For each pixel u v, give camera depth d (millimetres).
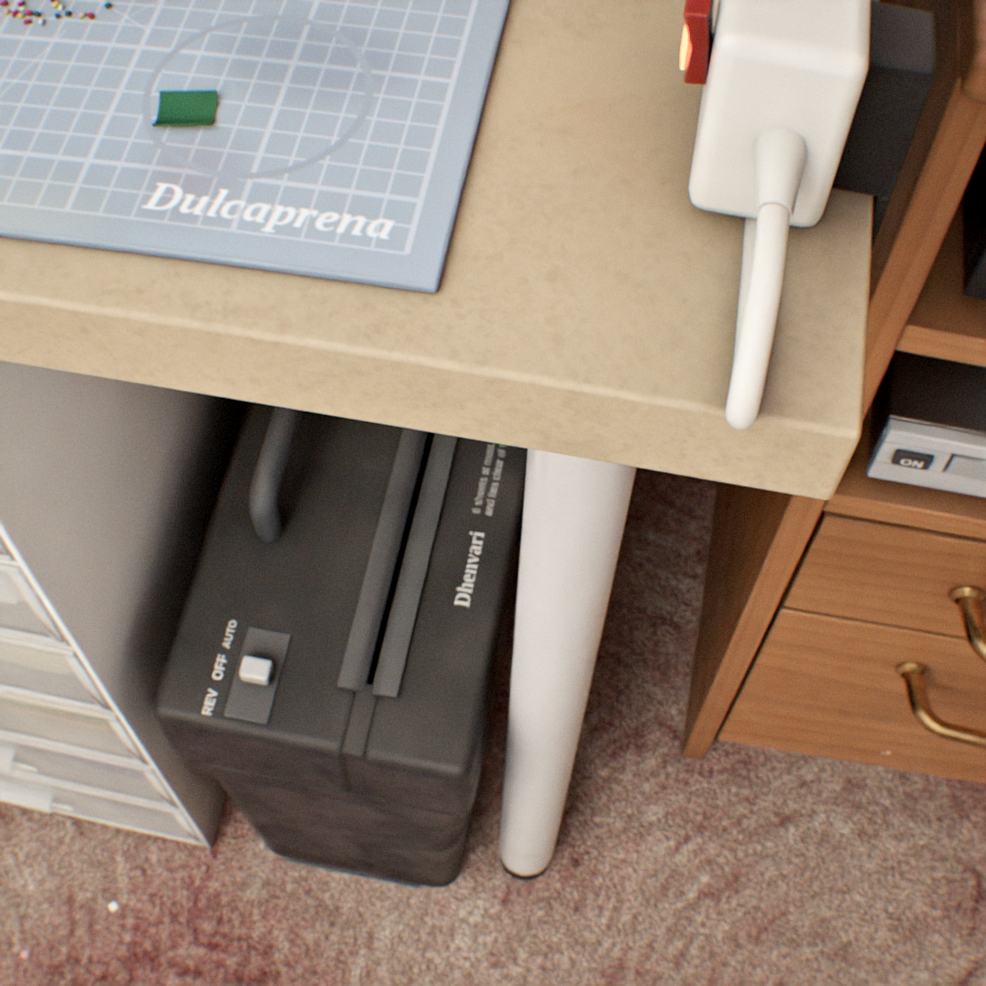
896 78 330
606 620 1107
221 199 361
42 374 569
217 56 387
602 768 1048
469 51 389
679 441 351
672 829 1026
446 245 355
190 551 834
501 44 395
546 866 986
